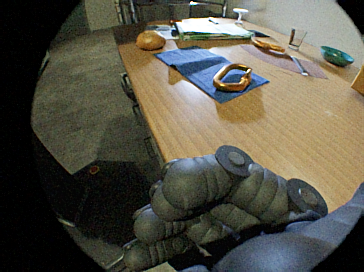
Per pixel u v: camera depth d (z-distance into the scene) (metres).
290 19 0.579
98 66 2.047
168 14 1.568
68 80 1.753
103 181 0.666
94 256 0.447
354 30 0.395
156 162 1.042
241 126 0.192
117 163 0.741
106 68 2.005
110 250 0.478
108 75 1.864
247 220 0.055
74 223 0.507
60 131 1.161
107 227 0.534
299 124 0.202
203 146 0.165
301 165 0.155
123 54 0.338
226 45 0.422
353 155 0.168
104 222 0.545
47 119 1.245
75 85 1.673
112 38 3.049
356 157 0.166
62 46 2.798
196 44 0.411
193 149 0.162
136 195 0.638
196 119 0.195
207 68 0.301
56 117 1.274
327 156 0.165
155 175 0.974
